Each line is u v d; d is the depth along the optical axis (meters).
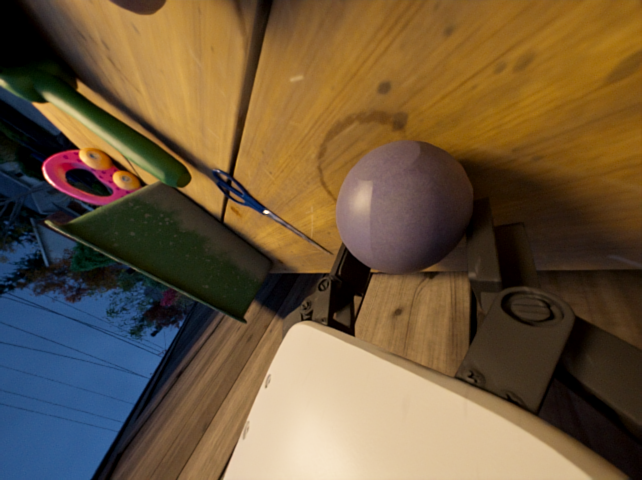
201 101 0.118
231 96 0.104
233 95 0.102
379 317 0.225
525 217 0.081
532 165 0.065
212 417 0.360
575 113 0.052
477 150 0.070
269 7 0.071
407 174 0.052
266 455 0.052
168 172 0.173
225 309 0.314
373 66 0.064
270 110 0.099
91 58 0.136
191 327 1.671
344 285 0.100
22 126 3.732
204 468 0.277
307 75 0.077
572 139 0.056
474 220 0.059
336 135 0.092
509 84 0.053
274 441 0.053
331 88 0.076
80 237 0.220
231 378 0.410
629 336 0.098
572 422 0.094
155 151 0.170
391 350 0.187
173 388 0.724
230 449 0.262
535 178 0.068
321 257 0.240
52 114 0.303
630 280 0.109
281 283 0.592
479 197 0.083
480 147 0.068
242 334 0.547
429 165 0.051
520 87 0.053
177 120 0.147
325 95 0.080
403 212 0.053
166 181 0.179
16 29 0.135
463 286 0.177
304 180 0.132
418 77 0.061
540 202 0.073
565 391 0.101
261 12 0.070
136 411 0.891
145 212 0.269
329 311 0.085
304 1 0.060
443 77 0.059
